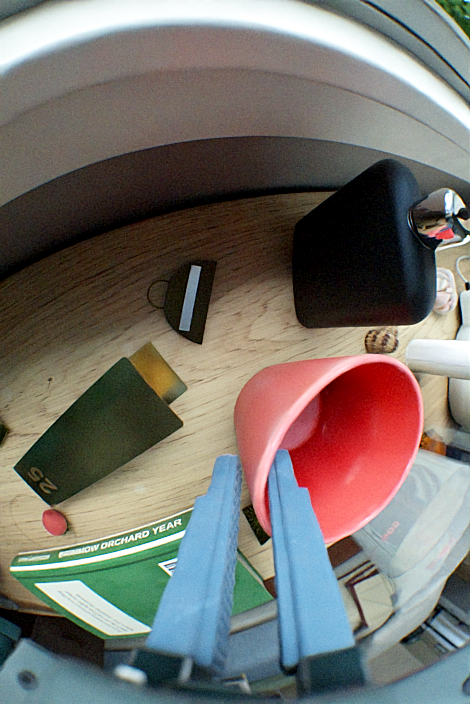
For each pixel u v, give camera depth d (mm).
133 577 130
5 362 132
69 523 146
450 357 174
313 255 156
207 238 170
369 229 103
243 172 153
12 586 113
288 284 189
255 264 181
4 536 122
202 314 167
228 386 180
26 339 137
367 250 107
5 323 131
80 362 150
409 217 83
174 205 174
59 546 142
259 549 196
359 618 461
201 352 173
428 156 125
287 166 156
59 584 110
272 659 389
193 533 60
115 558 128
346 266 124
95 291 151
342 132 101
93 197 118
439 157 124
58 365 146
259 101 71
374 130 97
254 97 68
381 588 519
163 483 169
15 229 101
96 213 137
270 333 186
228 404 180
